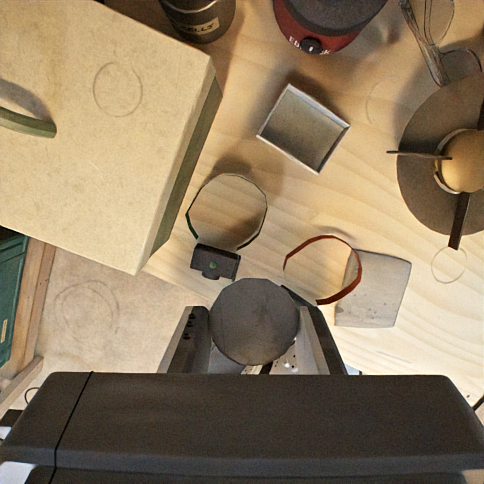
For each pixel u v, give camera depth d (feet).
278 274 1.598
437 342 1.761
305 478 0.180
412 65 1.143
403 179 1.068
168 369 0.305
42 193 0.934
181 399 0.220
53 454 0.185
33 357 5.164
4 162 0.887
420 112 0.958
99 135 0.858
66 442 0.190
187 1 1.056
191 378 0.236
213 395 0.222
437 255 1.524
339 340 1.768
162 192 0.944
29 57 0.760
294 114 1.244
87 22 0.725
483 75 0.898
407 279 1.561
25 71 0.775
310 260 1.561
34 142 0.862
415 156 1.014
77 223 0.982
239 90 1.211
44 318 4.811
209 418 0.206
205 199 1.432
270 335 0.422
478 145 0.978
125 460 0.183
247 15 1.082
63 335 4.952
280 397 0.220
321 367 0.306
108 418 0.206
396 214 1.439
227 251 1.539
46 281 4.319
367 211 1.439
